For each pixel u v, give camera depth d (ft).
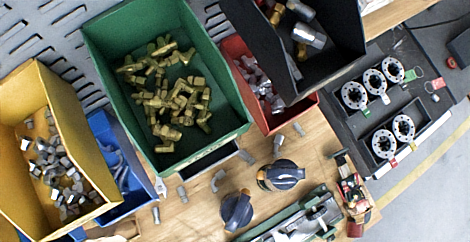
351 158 3.970
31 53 1.166
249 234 3.165
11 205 1.158
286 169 2.433
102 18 1.215
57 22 1.090
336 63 1.591
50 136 1.446
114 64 1.591
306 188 3.307
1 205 1.083
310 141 3.426
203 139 1.502
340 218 3.185
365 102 3.604
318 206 3.154
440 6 4.439
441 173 6.192
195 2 1.561
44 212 1.414
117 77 1.574
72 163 1.409
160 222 3.188
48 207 1.423
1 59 1.066
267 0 1.598
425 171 6.215
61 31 1.174
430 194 6.086
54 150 1.434
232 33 2.154
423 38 4.264
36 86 1.340
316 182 3.321
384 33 4.112
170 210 3.266
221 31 2.120
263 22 1.242
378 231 5.938
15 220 1.130
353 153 3.839
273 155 3.343
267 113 2.430
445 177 6.166
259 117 2.227
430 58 4.181
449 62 4.102
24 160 1.474
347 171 3.174
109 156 2.357
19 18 0.952
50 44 1.200
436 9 4.418
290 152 3.400
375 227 5.961
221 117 1.525
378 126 3.699
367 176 3.744
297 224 3.113
